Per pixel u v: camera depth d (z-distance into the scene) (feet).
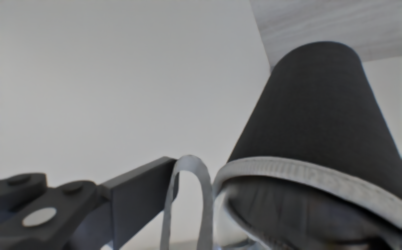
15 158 0.386
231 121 1.228
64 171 0.458
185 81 0.816
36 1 0.399
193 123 0.885
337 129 0.211
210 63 0.972
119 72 0.560
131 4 0.578
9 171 0.381
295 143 0.205
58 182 0.449
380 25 1.254
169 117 0.750
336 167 0.170
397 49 1.371
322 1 1.214
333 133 0.206
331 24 1.330
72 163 0.471
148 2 0.629
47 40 0.416
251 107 1.527
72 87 0.460
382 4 1.144
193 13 0.830
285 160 0.188
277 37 1.555
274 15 1.386
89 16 0.482
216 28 0.998
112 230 0.167
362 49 1.442
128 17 0.572
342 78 0.313
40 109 0.413
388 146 0.208
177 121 0.791
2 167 0.373
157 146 0.707
